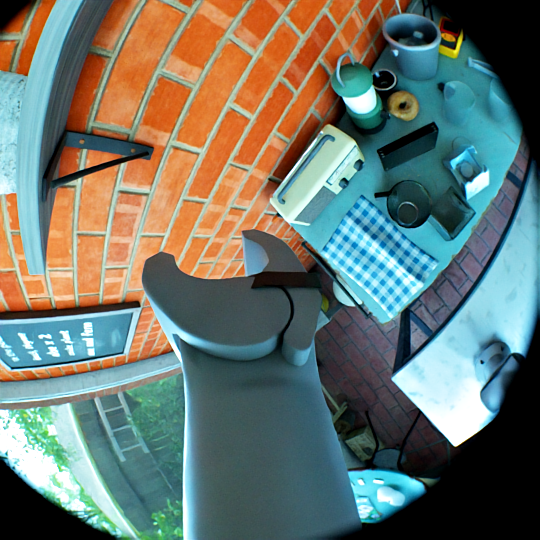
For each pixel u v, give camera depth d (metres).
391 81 0.337
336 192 0.481
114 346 0.680
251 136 0.397
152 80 0.231
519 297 0.139
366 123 0.378
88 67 0.166
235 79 0.288
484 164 0.210
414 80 0.298
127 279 0.503
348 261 0.482
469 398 0.182
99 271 0.425
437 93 0.262
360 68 0.263
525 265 0.133
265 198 0.572
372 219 0.438
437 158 0.303
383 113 0.335
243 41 0.237
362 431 0.920
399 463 0.423
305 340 0.067
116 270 0.455
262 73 0.299
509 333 0.145
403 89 0.329
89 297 0.459
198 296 0.095
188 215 0.466
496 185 0.193
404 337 0.505
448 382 0.243
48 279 0.350
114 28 0.144
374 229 0.431
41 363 0.490
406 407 0.792
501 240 0.201
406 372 0.335
